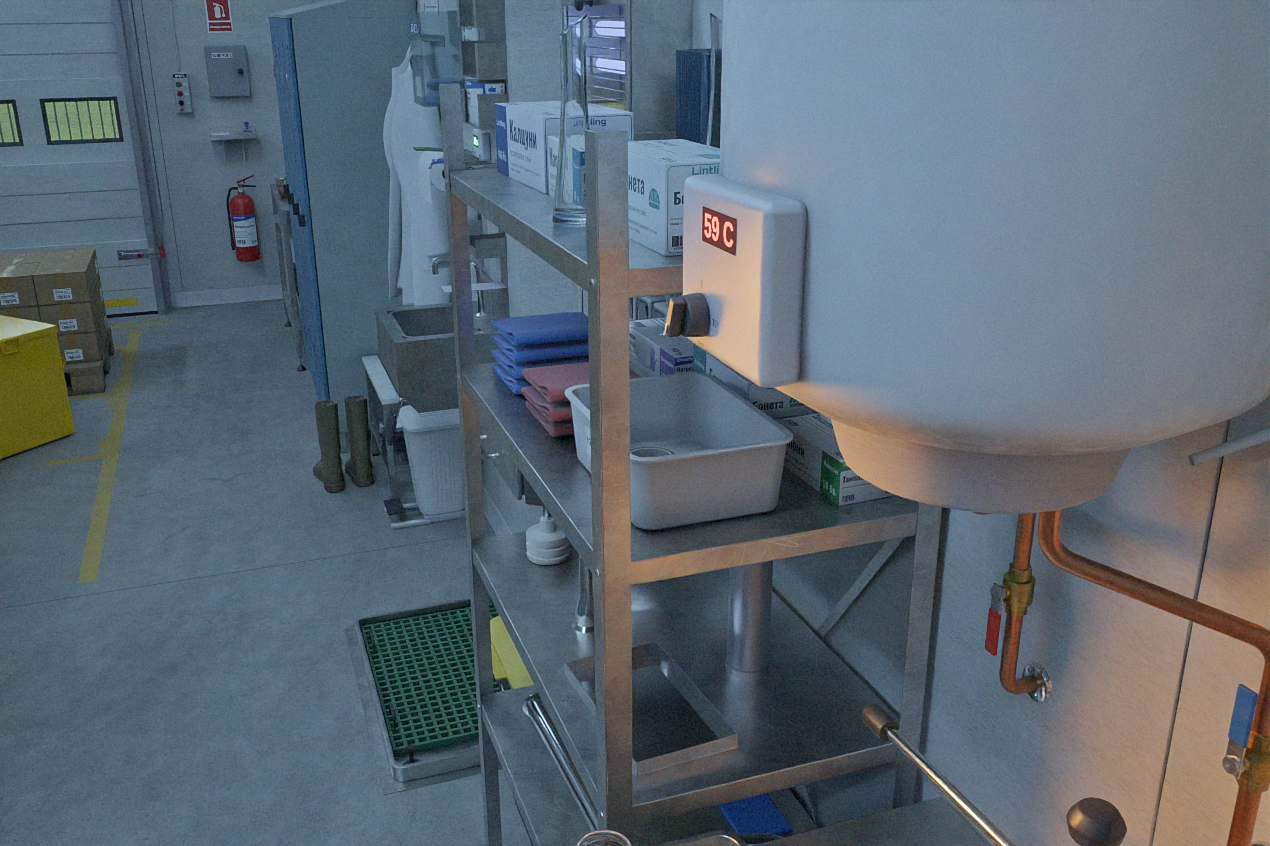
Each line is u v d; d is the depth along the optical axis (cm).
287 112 496.6
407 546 412.9
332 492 458.3
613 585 130.3
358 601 374.9
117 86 684.0
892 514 141.8
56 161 685.8
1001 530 134.6
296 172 488.3
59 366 510.3
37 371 501.6
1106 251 68.7
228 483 468.7
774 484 140.9
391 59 453.3
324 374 485.1
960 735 148.1
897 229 71.9
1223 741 106.5
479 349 363.3
